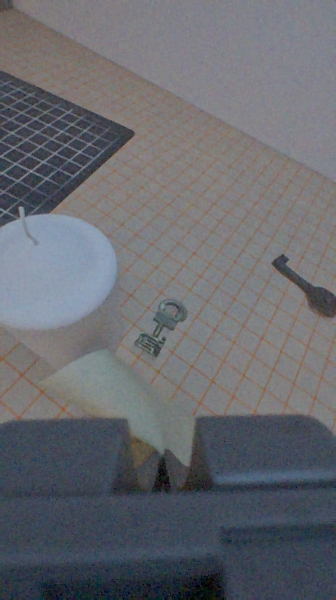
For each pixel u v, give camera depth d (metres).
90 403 0.120
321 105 0.403
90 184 0.361
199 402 0.247
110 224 0.332
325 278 0.351
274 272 0.340
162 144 0.434
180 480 0.075
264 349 0.285
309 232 0.390
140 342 0.260
